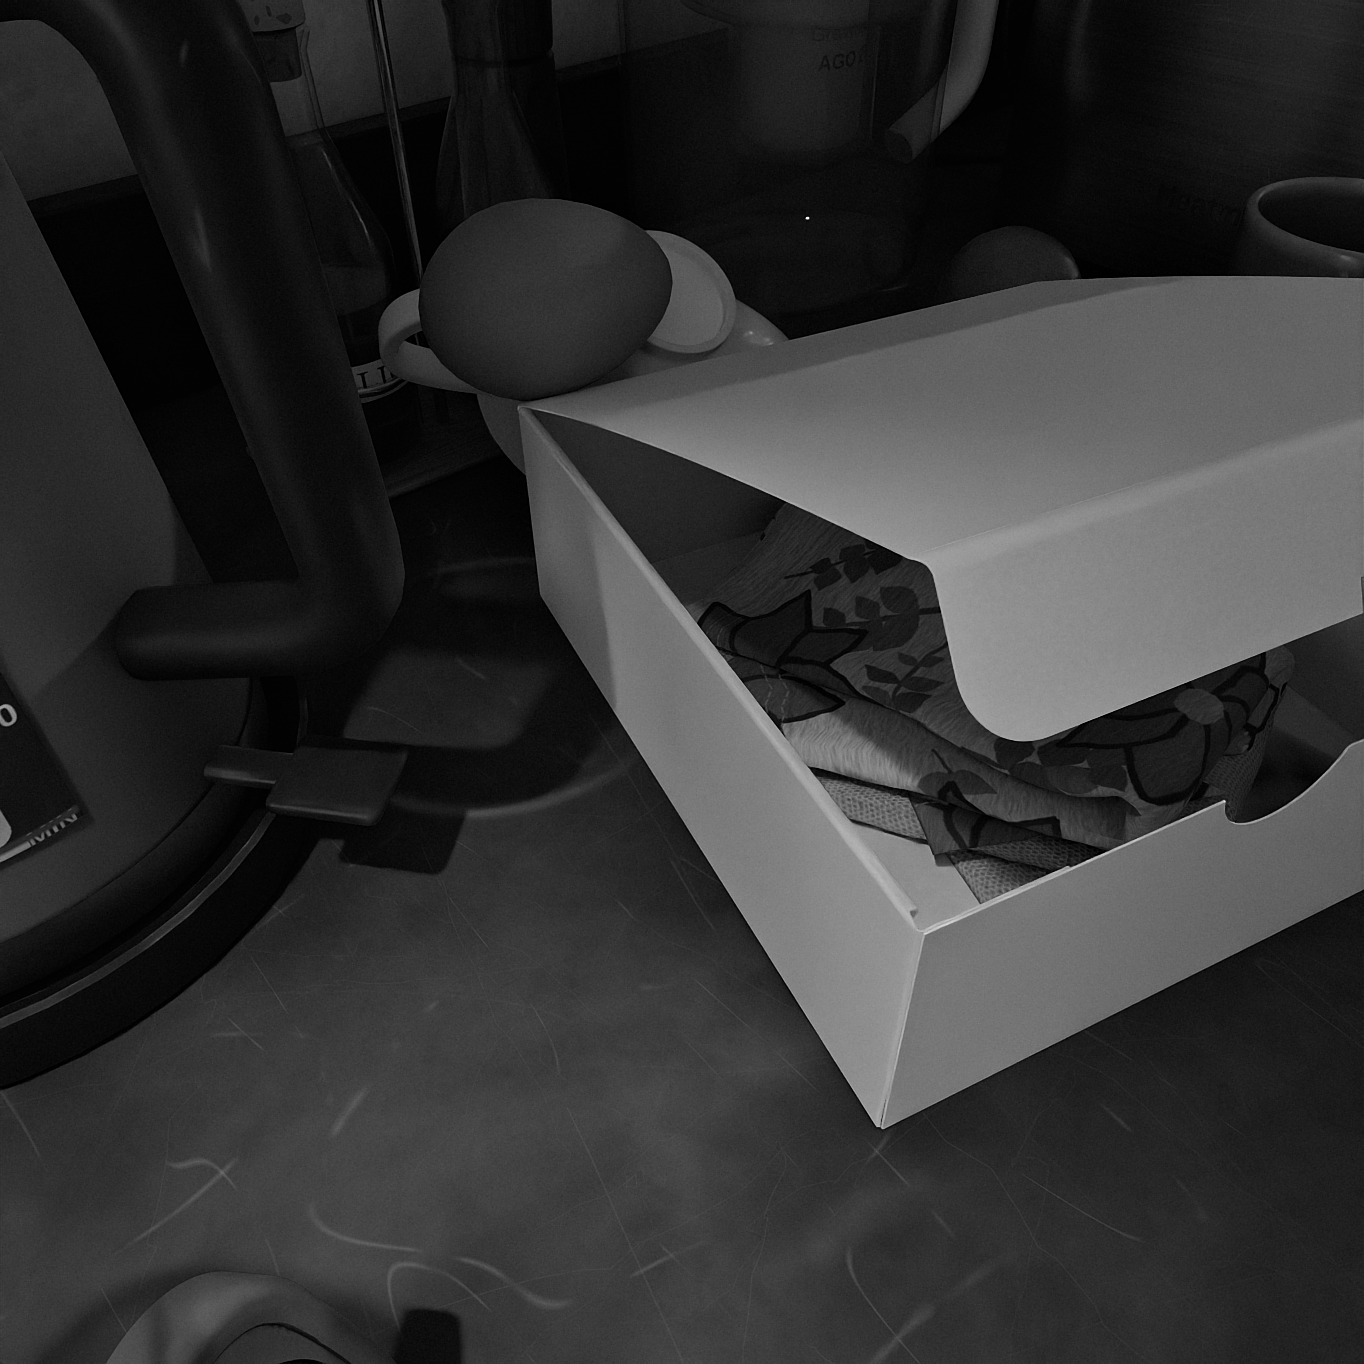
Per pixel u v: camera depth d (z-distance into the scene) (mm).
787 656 358
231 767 295
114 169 479
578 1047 280
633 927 305
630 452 389
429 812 336
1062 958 248
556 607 393
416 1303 237
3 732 242
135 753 271
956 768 316
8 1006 270
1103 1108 267
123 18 167
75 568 247
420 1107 269
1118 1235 246
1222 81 499
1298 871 280
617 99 600
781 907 277
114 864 274
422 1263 243
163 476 473
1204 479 191
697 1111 267
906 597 363
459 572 422
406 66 540
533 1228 248
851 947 244
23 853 256
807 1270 241
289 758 297
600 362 352
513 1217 250
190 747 289
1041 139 575
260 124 183
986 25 537
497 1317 235
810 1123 265
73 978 273
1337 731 356
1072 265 490
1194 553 192
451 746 356
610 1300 237
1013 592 179
